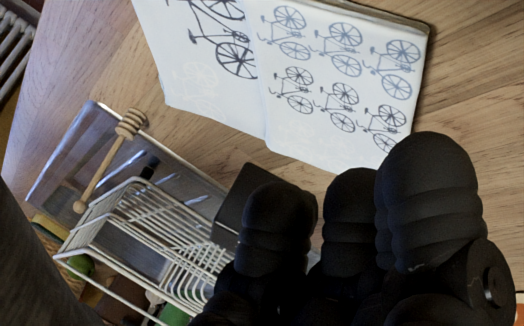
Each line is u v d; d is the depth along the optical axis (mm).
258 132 473
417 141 64
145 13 395
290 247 100
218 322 95
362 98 358
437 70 327
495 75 306
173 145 618
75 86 605
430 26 300
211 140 561
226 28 376
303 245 102
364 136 393
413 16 300
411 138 65
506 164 370
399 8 300
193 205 782
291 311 100
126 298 1595
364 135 391
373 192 92
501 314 58
